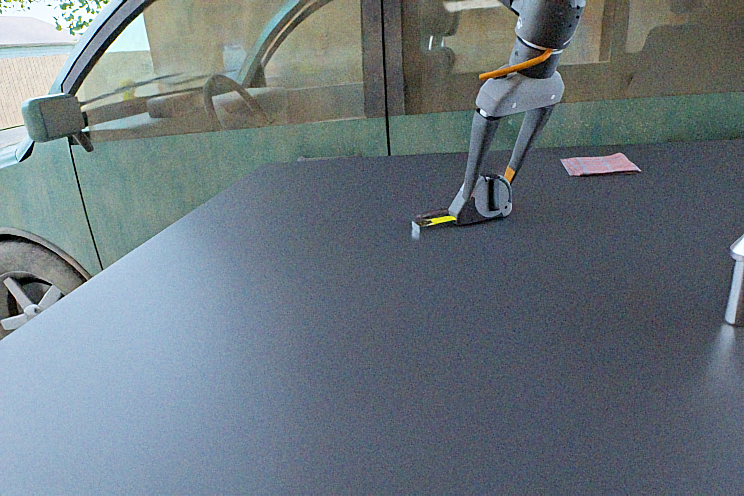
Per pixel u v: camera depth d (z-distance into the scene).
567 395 0.343
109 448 0.331
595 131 1.184
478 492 0.275
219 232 0.735
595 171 0.852
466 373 0.377
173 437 0.337
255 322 0.477
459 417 0.333
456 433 0.319
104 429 0.349
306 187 0.935
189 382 0.395
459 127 1.237
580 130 1.190
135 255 0.675
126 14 1.353
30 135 1.225
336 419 0.342
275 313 0.490
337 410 0.350
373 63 1.240
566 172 0.881
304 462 0.307
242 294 0.535
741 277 0.386
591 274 0.509
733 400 0.321
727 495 0.256
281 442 0.325
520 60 0.540
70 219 1.530
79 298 0.560
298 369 0.400
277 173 1.066
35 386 0.404
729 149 0.945
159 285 0.575
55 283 1.644
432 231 0.663
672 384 0.342
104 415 0.364
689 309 0.430
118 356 0.439
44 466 0.318
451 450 0.306
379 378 0.380
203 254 0.656
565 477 0.279
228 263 0.620
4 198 1.557
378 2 1.220
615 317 0.430
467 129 1.235
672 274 0.493
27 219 1.565
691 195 0.711
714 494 0.257
